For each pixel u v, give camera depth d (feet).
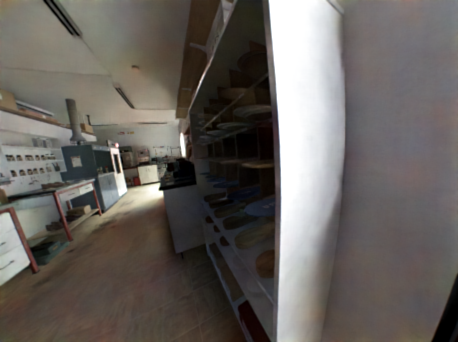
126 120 14.184
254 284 1.644
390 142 0.930
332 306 1.518
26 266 3.771
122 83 7.192
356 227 1.222
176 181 4.276
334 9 0.936
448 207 0.712
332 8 0.921
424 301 0.826
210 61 1.536
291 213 0.891
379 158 1.006
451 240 0.709
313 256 1.141
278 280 0.941
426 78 0.721
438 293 0.766
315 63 0.867
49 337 2.158
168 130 19.783
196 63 4.267
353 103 1.112
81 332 2.253
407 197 0.879
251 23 1.057
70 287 3.215
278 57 0.702
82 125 9.768
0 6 2.785
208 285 3.231
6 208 3.247
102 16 3.518
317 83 0.896
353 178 1.206
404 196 0.893
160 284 3.312
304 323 1.282
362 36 0.958
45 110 8.762
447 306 0.583
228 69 1.738
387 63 0.866
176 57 5.790
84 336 2.193
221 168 3.000
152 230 6.113
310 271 1.157
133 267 3.913
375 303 1.107
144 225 6.627
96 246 5.003
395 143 0.905
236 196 1.622
